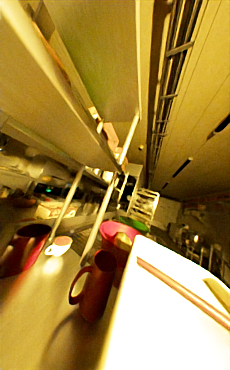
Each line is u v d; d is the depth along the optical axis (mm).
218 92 938
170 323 108
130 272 125
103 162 303
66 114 143
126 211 2507
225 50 750
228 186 2514
